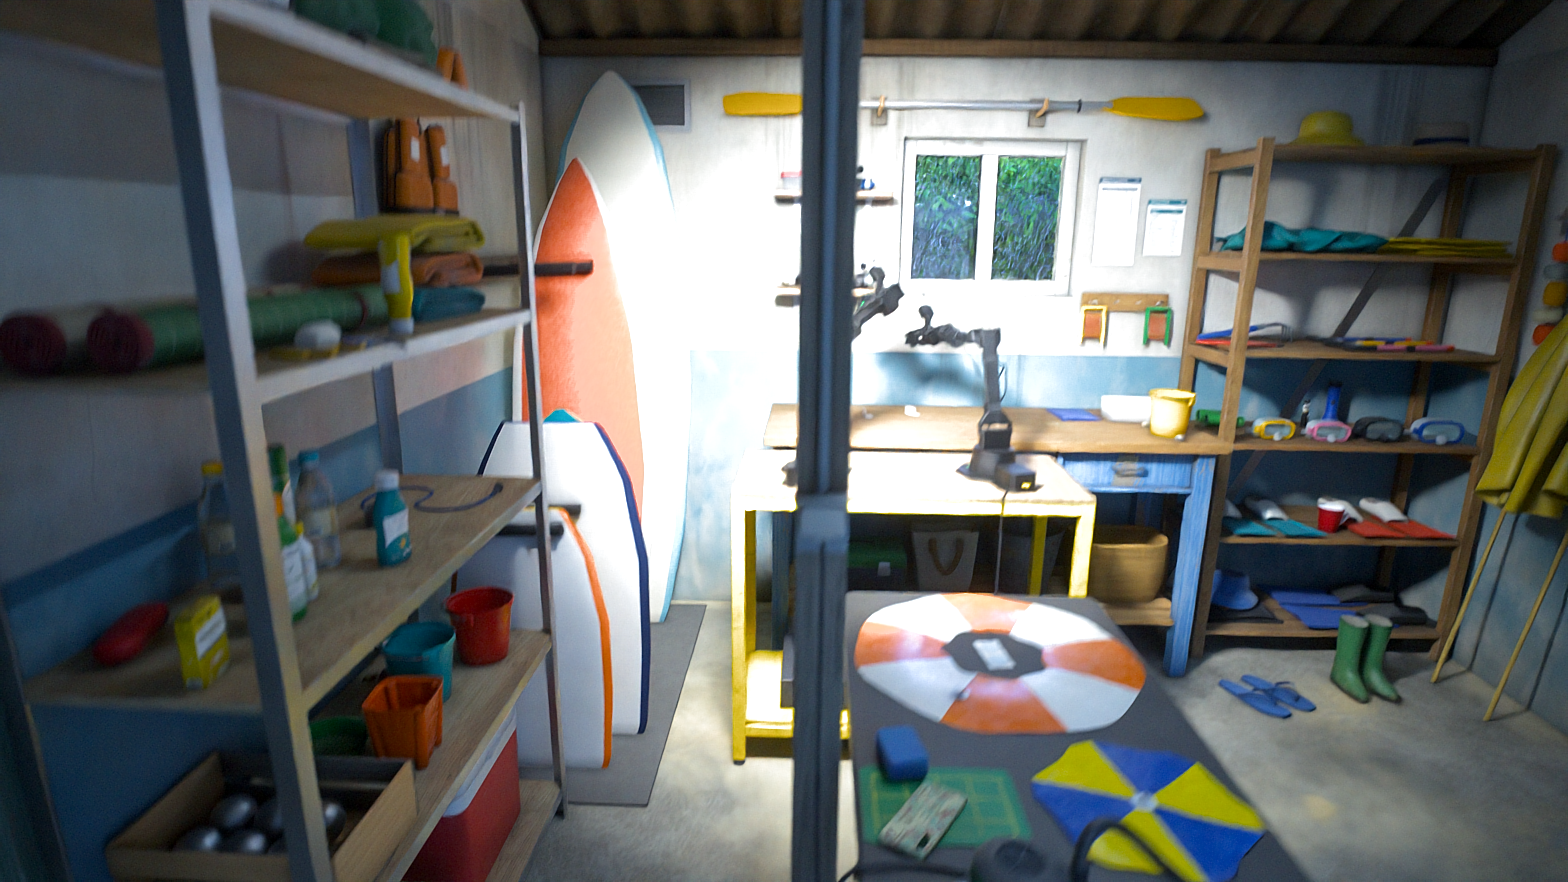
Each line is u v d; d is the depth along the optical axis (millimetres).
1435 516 3303
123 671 1129
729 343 3396
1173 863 1124
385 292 1414
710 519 3582
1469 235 3146
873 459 2672
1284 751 2611
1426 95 3070
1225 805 1240
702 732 2696
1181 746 1394
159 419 1336
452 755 1645
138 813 1300
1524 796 2387
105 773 1236
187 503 1402
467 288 1796
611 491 2395
